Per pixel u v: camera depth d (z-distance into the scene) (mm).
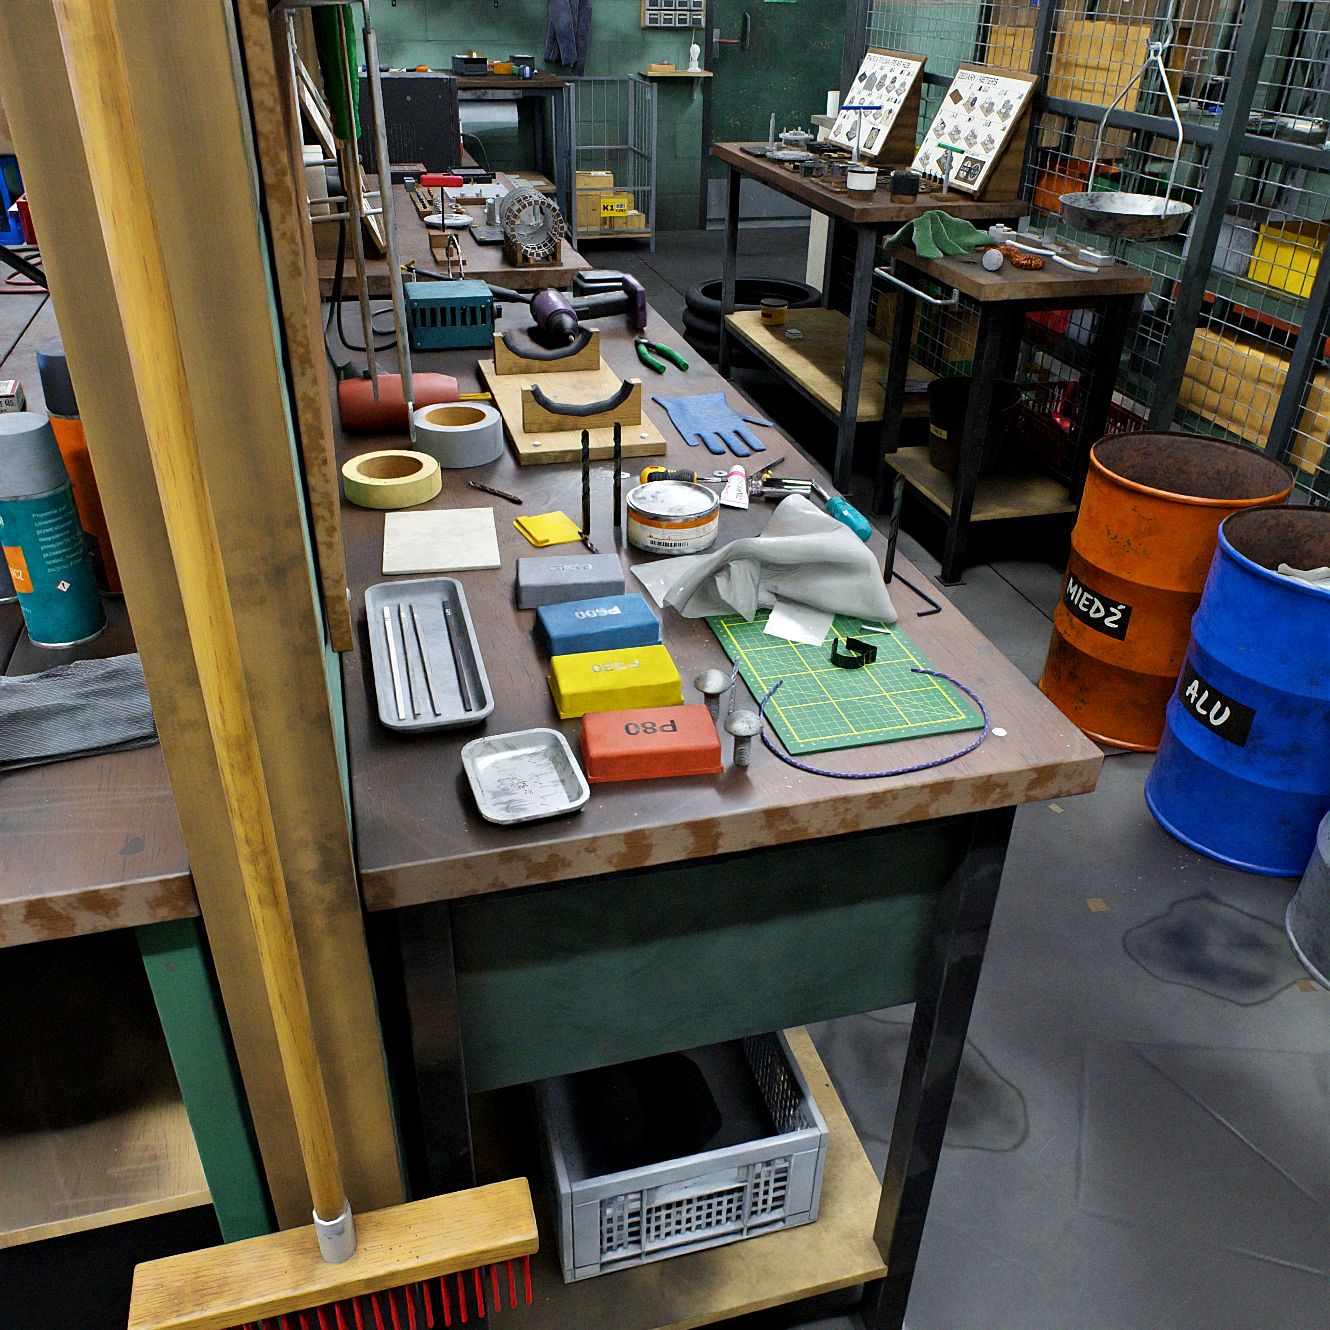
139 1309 859
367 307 1011
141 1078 1124
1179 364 2696
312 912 803
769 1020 1109
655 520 1246
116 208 501
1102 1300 1475
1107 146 4697
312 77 4802
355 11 6174
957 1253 1524
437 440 1443
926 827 998
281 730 725
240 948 802
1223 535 2072
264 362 613
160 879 779
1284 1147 1674
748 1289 1311
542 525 1315
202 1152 944
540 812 853
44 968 1241
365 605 1149
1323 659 1951
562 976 1006
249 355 609
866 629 1118
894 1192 1285
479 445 1457
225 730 641
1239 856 2181
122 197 500
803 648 1091
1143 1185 1616
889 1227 1313
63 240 560
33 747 889
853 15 4237
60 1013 1190
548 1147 1381
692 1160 1256
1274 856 2157
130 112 491
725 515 1356
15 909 761
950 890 1065
